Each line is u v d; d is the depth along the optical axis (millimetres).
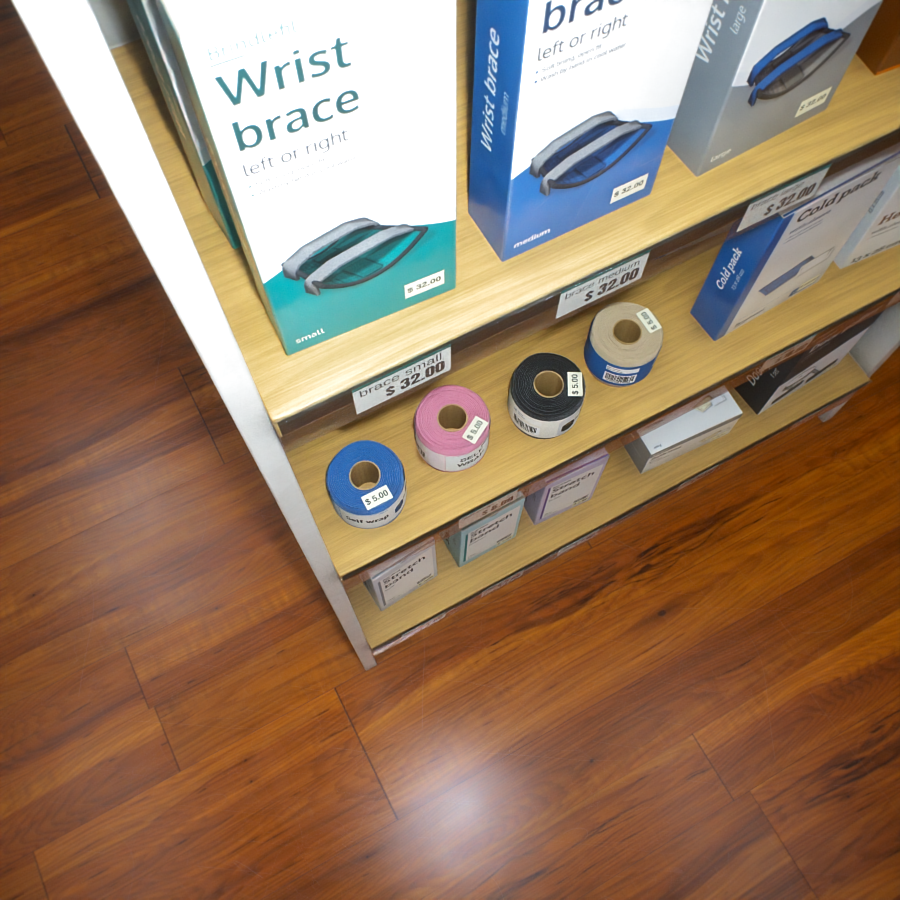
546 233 508
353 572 773
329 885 1117
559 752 1181
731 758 1178
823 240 784
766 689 1214
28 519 1311
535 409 775
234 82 314
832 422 1376
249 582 1273
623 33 394
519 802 1156
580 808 1153
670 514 1315
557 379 794
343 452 758
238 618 1252
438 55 348
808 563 1286
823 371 1213
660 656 1232
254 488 1331
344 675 1221
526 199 468
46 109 1629
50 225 1524
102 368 1412
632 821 1147
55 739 1186
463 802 1156
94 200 1546
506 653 1233
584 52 392
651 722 1196
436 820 1147
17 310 1456
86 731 1190
